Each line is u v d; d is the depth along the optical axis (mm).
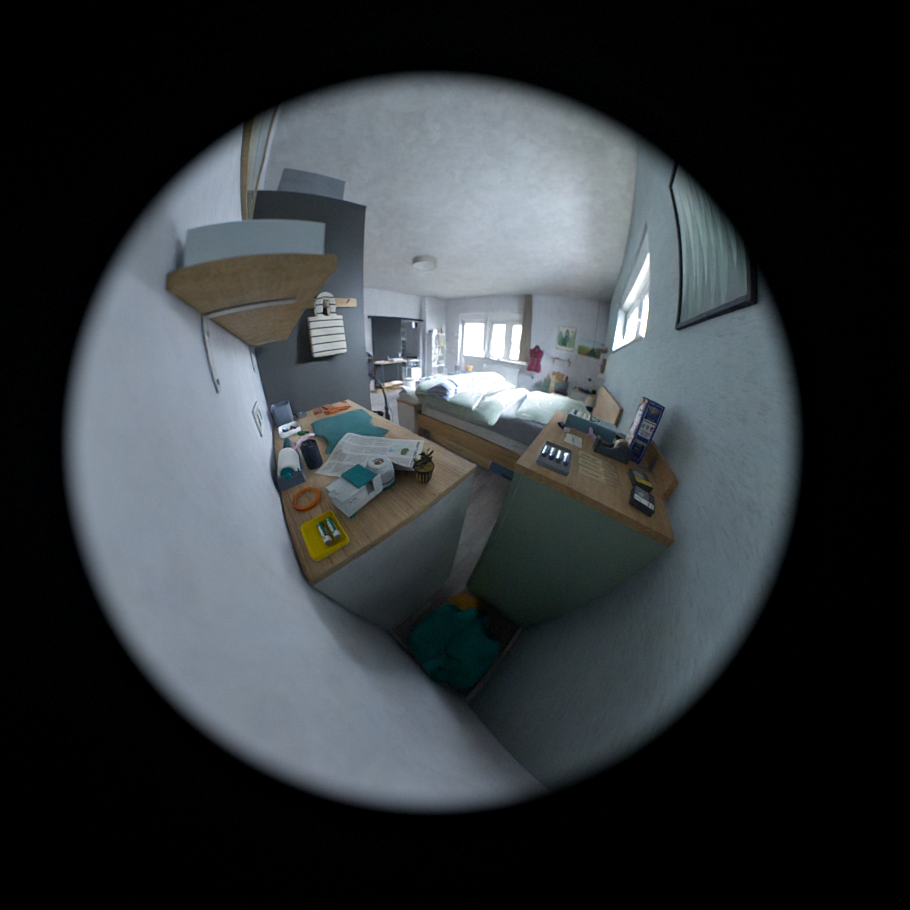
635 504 243
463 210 996
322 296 665
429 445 580
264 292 124
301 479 396
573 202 503
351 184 546
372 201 813
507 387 2089
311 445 430
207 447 103
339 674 86
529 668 298
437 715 117
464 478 464
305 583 205
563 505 341
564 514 343
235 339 266
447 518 489
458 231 1398
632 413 663
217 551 66
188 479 63
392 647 389
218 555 65
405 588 499
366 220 1096
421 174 538
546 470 374
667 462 270
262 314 196
